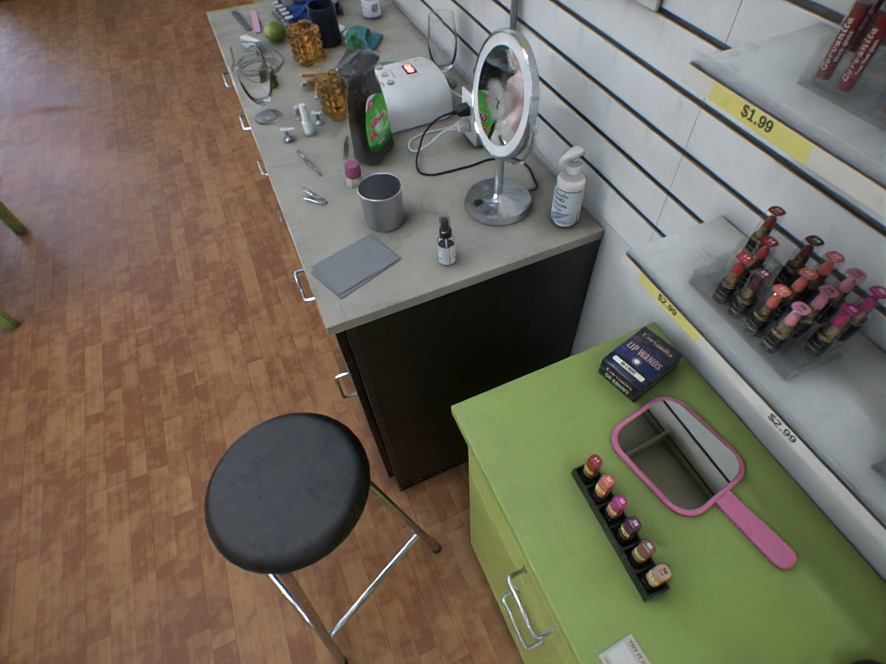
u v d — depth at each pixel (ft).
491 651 4.531
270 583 4.918
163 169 8.963
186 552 5.115
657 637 2.254
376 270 3.254
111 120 9.956
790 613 2.296
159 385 6.300
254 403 6.105
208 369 6.418
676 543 2.483
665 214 2.847
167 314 6.979
